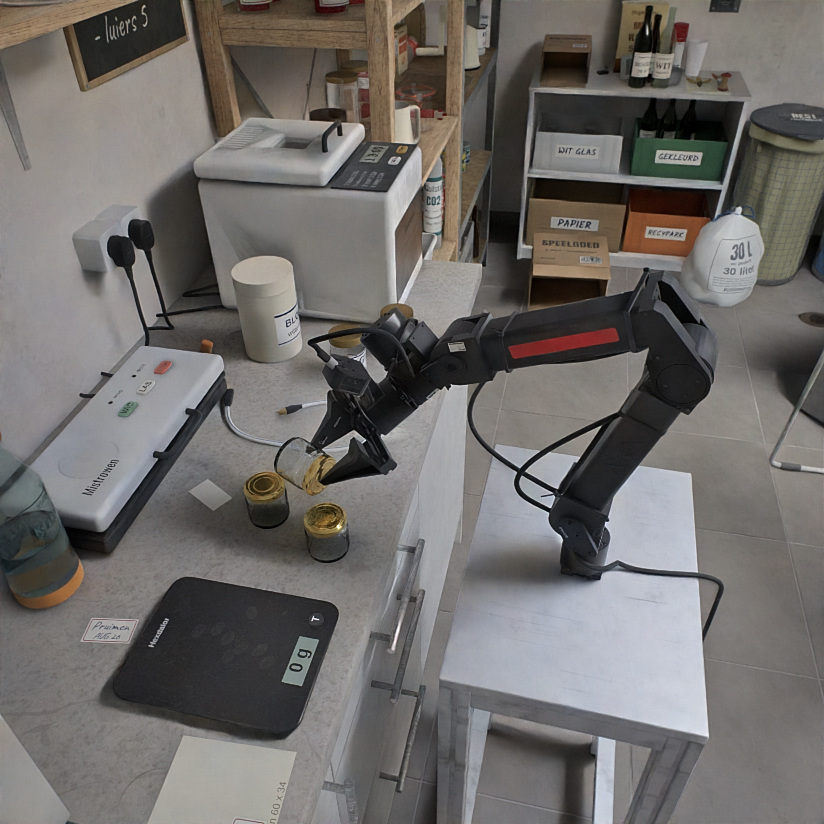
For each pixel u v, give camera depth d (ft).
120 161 4.189
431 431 3.924
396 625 3.306
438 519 5.247
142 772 2.461
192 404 3.694
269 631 2.818
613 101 11.202
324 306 4.587
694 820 5.111
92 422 3.515
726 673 5.989
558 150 10.762
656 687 2.837
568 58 10.831
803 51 10.300
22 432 3.684
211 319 4.749
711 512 7.391
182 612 2.894
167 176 4.688
